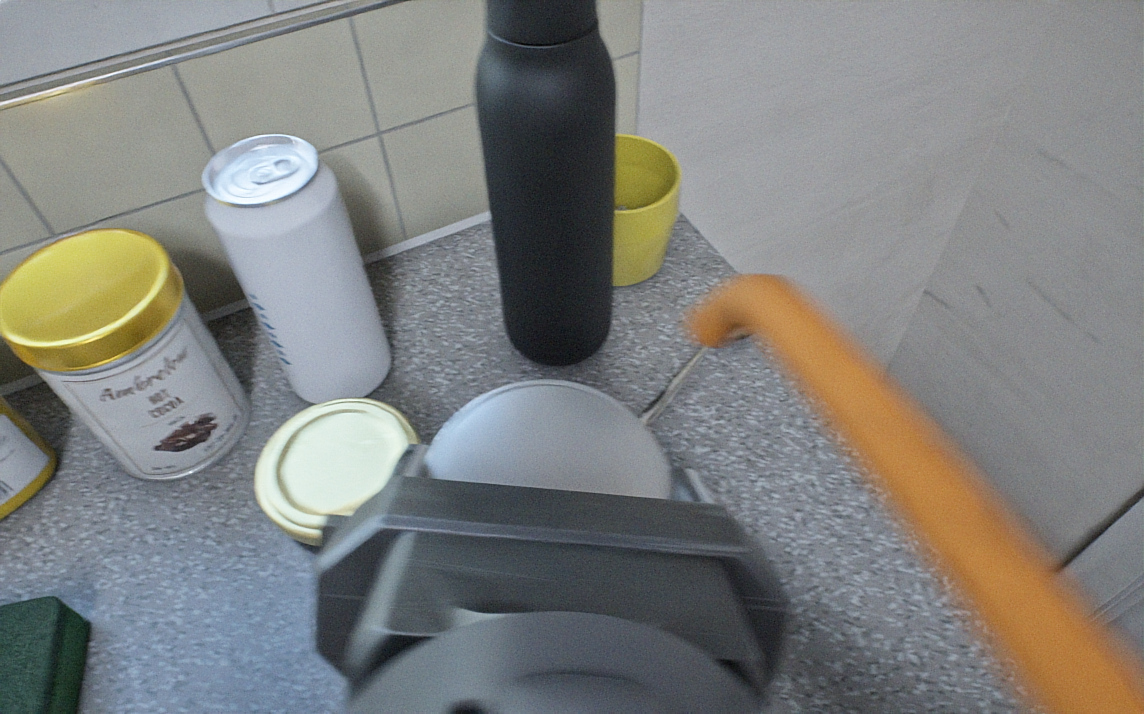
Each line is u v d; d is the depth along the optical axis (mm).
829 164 802
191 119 456
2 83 402
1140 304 843
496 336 540
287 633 415
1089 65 795
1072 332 931
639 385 512
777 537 443
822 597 421
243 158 407
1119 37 759
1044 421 1020
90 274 406
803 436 485
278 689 398
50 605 395
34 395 517
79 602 428
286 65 460
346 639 198
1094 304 892
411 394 511
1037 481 1070
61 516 461
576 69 361
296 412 504
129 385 408
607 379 515
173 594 430
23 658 378
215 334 547
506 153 389
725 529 203
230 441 484
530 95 362
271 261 400
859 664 399
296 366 470
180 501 466
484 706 115
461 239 602
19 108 409
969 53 785
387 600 163
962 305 1070
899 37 717
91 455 487
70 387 402
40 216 453
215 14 427
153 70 428
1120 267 847
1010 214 946
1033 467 1067
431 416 500
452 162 565
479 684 119
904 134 829
